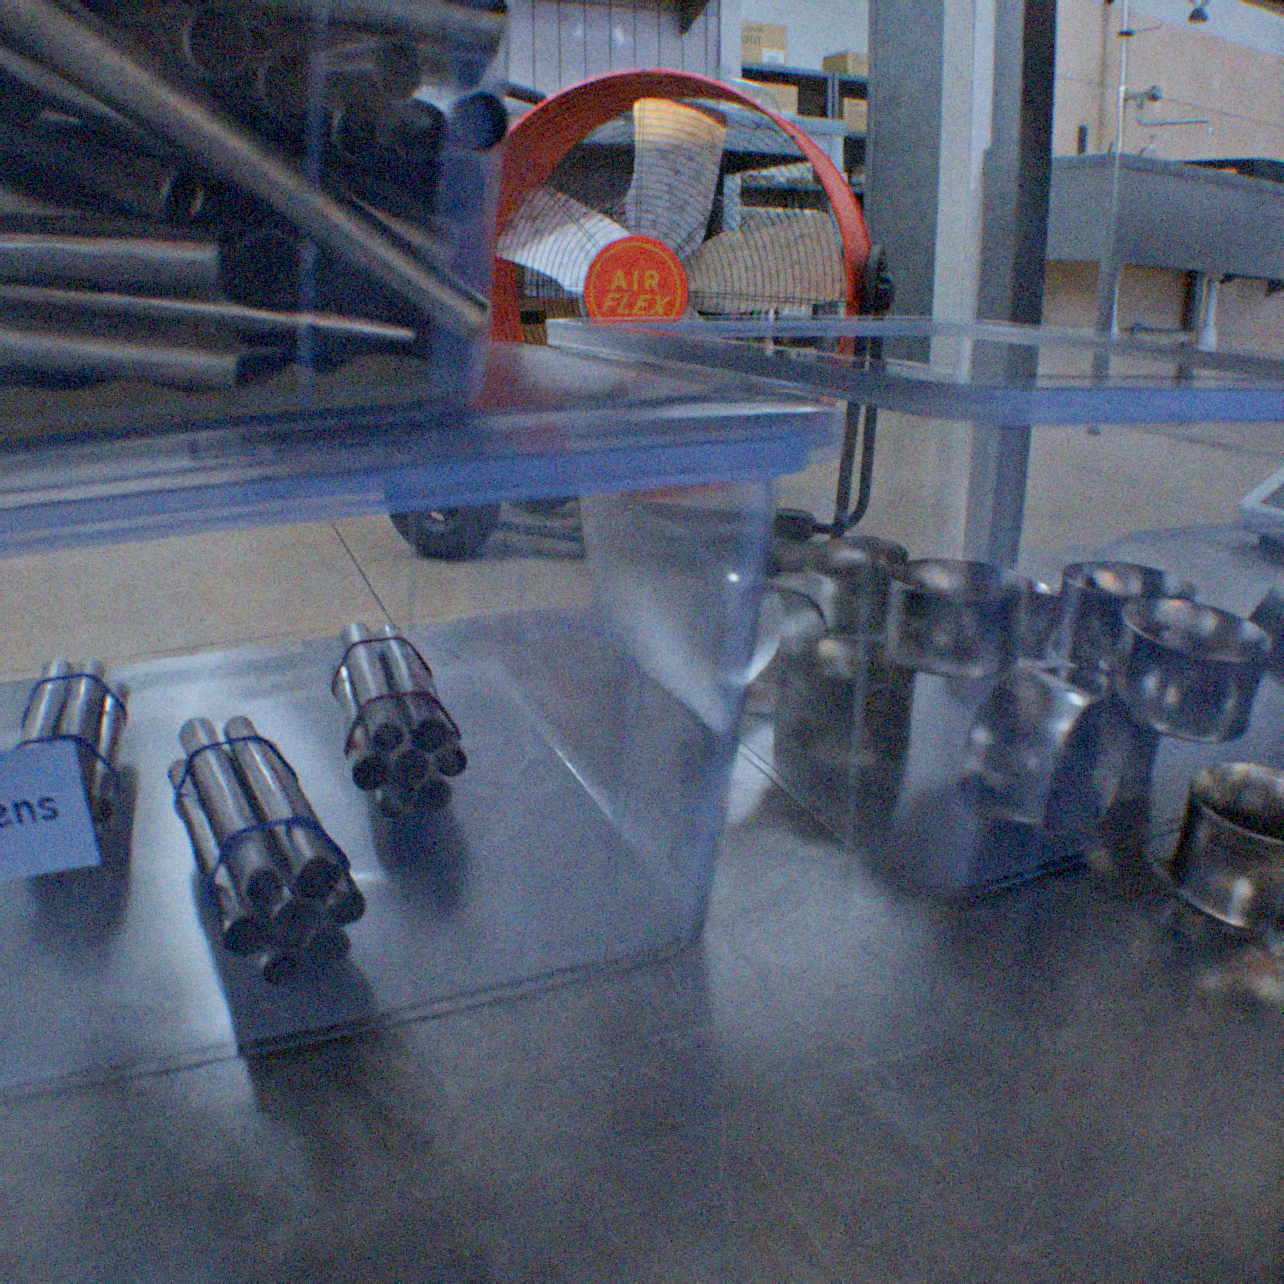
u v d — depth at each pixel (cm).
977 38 317.1
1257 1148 28.9
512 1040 35.5
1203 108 362.3
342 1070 33.9
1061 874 44.6
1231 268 313.2
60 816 28.0
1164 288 383.4
